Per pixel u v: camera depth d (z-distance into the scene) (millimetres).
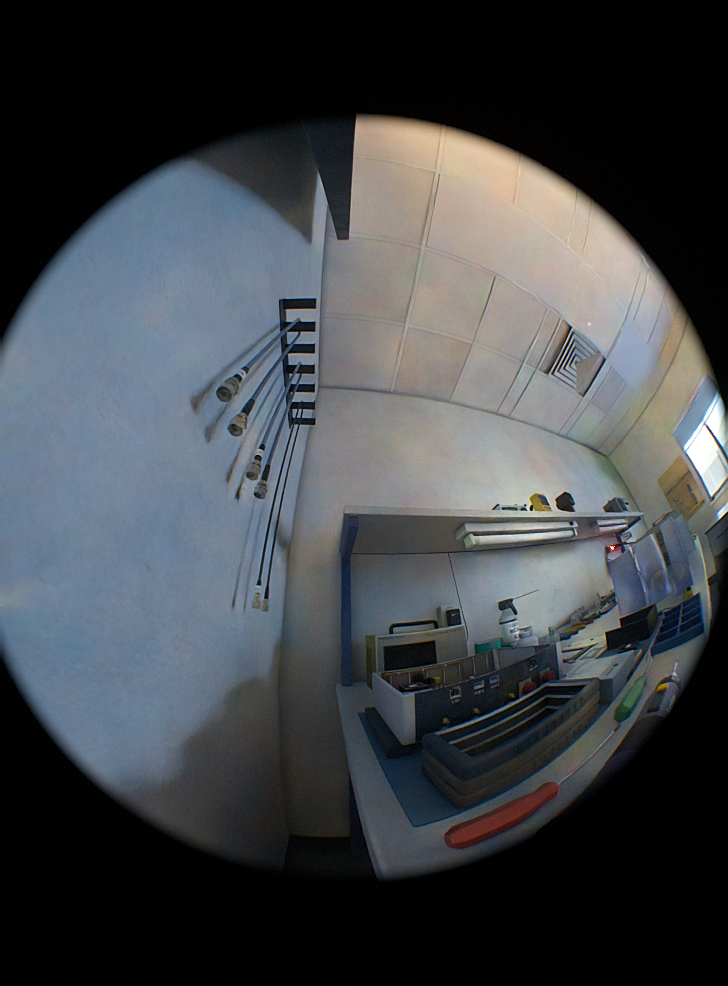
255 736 250
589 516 611
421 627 658
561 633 457
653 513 1033
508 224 368
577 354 978
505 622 555
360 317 1091
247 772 159
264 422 426
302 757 359
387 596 718
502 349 1159
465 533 566
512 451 1338
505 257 585
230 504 297
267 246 207
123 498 103
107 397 75
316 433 1183
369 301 1003
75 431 55
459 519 556
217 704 177
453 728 122
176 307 107
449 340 1181
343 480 1002
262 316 300
